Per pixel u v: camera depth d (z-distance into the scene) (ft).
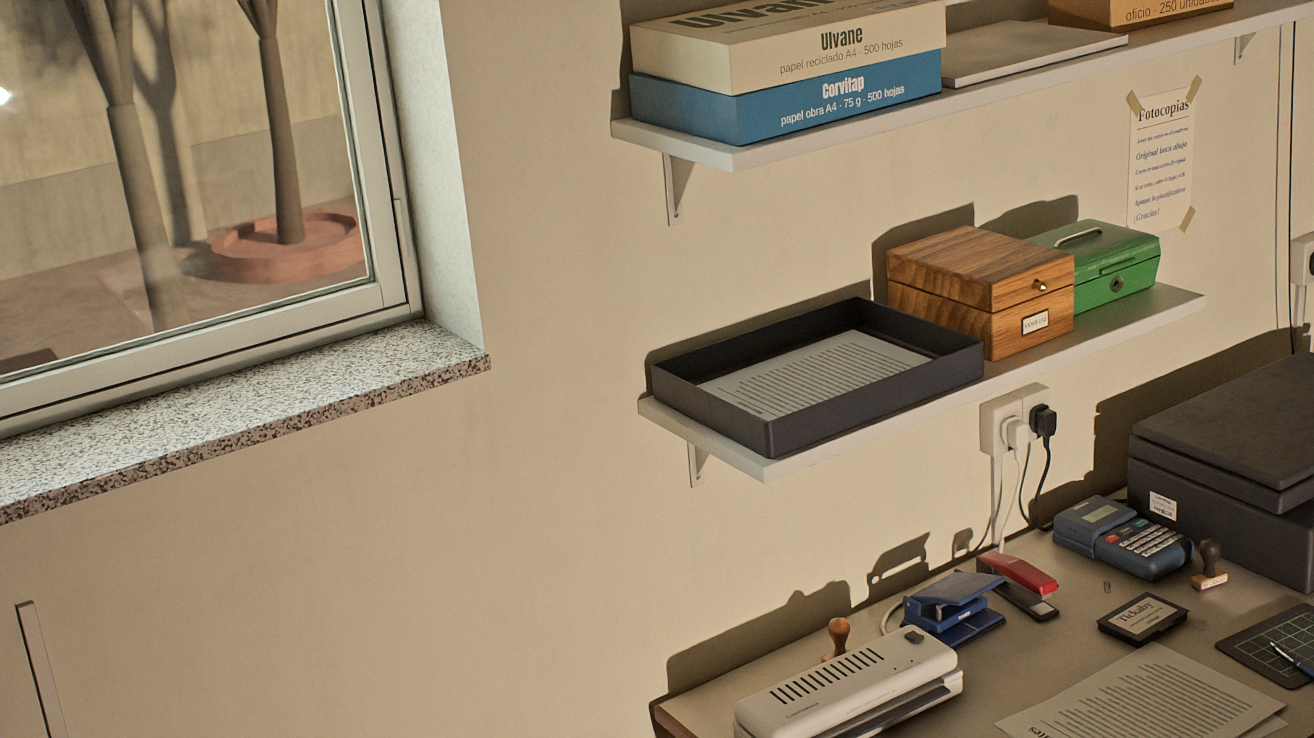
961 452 7.640
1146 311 6.855
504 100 5.777
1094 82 7.518
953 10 6.901
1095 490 8.299
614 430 6.433
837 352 6.680
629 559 6.645
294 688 5.895
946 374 6.212
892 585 7.600
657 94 5.827
